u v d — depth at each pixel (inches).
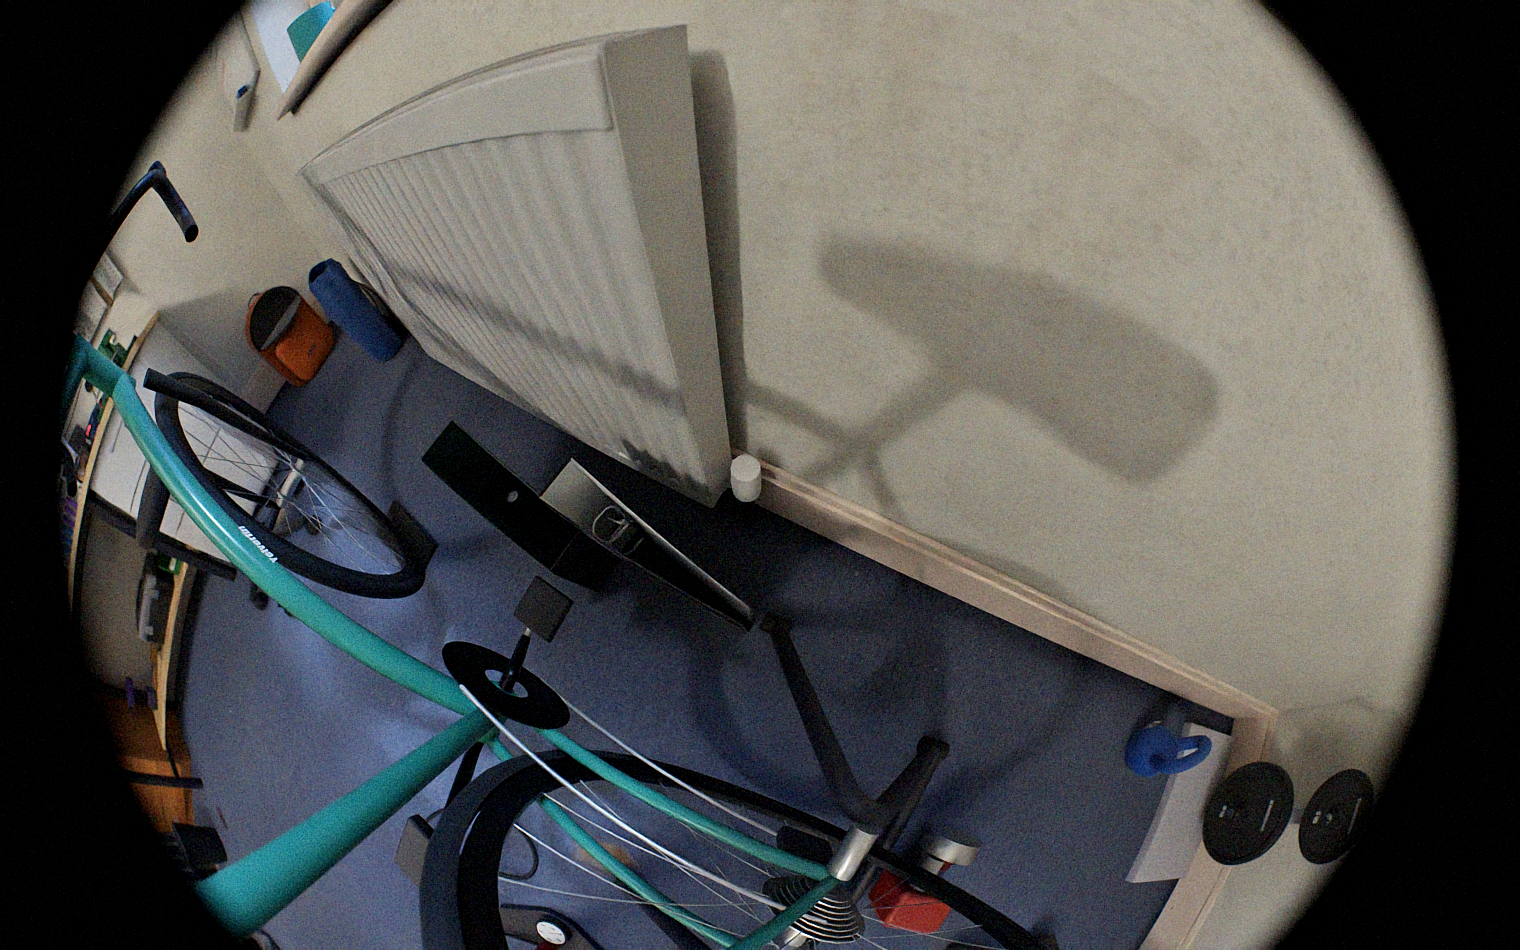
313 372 37.49
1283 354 3.94
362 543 28.43
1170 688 21.76
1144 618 17.05
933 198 7.50
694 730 24.00
